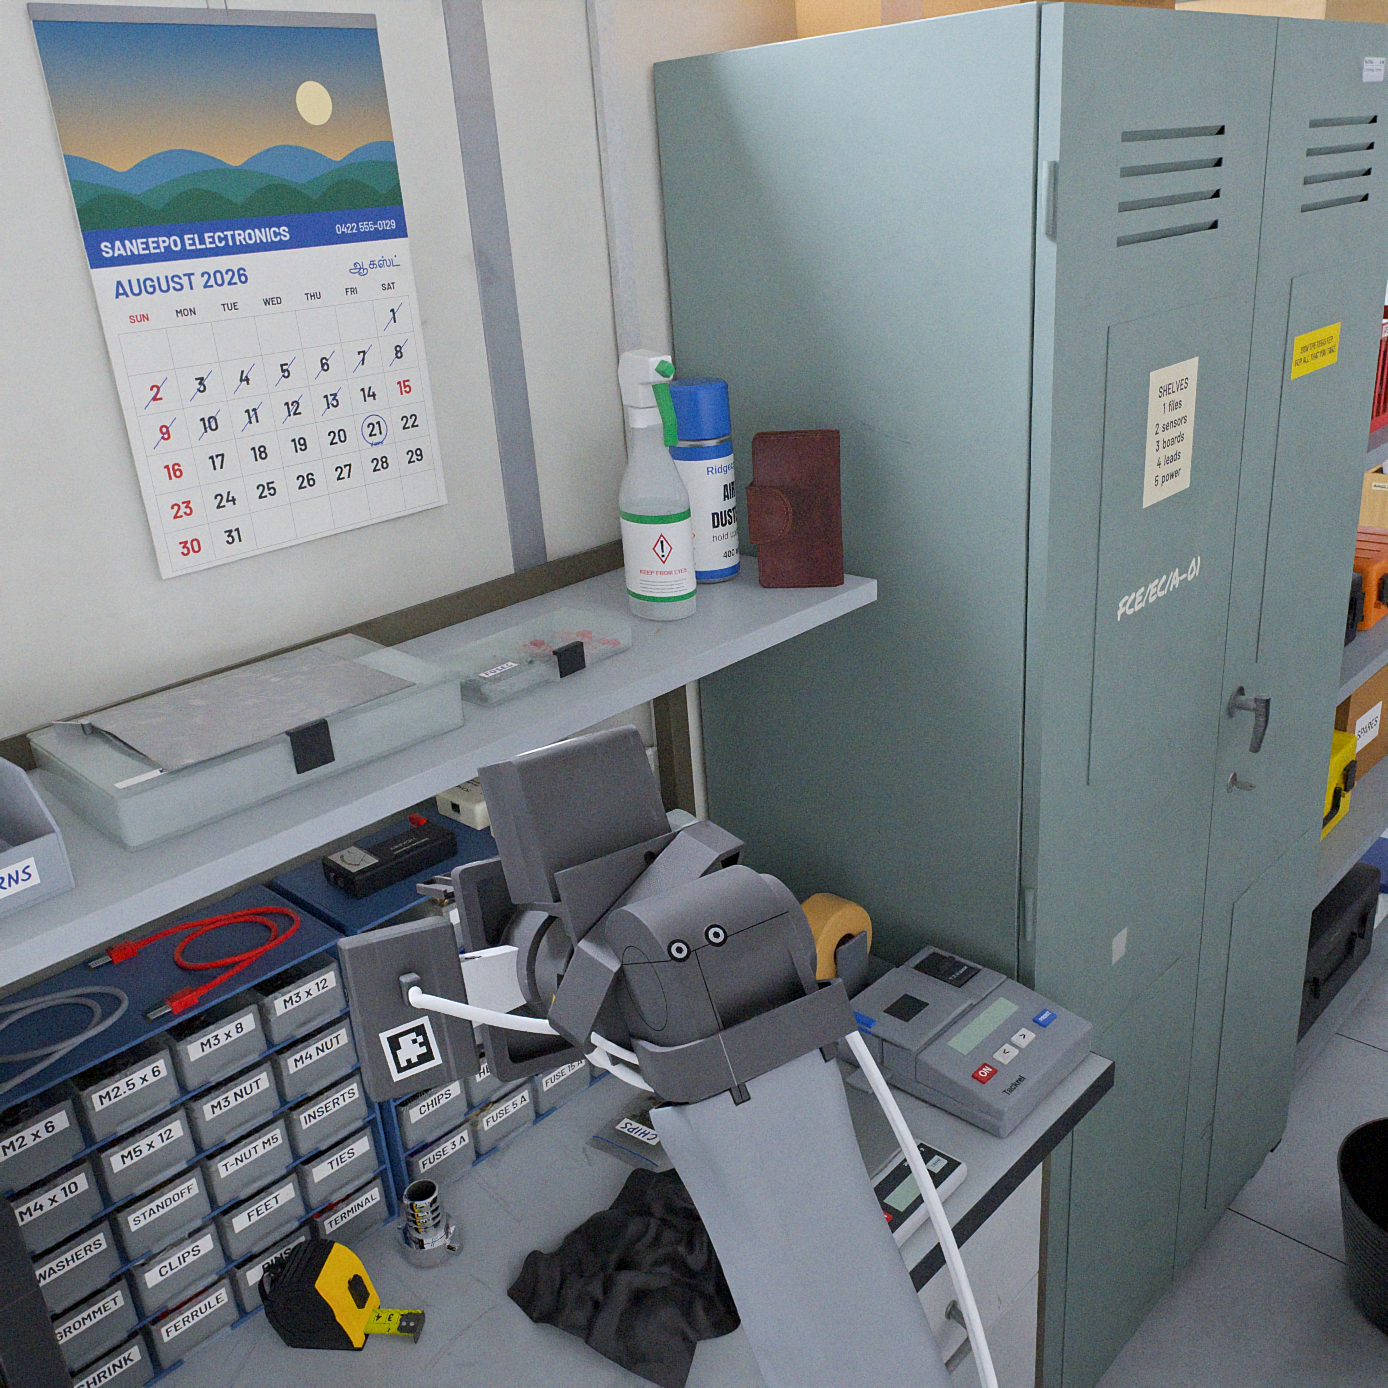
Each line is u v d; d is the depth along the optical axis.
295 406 1.172
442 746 1.009
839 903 1.404
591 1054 0.491
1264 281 1.470
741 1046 0.435
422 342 1.254
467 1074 0.547
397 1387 1.024
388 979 0.540
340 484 1.221
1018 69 1.110
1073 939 1.468
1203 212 1.327
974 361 1.228
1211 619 1.564
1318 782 2.002
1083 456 1.252
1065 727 1.344
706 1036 0.436
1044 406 1.195
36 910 0.813
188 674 1.166
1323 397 1.672
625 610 1.296
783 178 1.313
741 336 1.417
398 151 1.208
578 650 1.123
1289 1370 1.946
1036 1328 1.458
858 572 1.407
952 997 1.343
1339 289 1.634
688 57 1.349
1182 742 1.578
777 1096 0.439
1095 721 1.387
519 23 1.272
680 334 1.478
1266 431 1.565
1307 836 2.012
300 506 1.196
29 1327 0.730
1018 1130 1.243
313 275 1.160
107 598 1.100
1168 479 1.392
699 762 1.699
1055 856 1.390
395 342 1.233
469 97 1.245
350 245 1.180
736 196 1.362
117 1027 0.985
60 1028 0.989
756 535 1.307
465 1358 1.045
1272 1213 2.231
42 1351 0.738
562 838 0.505
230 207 1.094
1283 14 1.819
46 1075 0.936
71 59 0.985
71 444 1.053
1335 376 1.687
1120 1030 1.622
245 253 1.111
